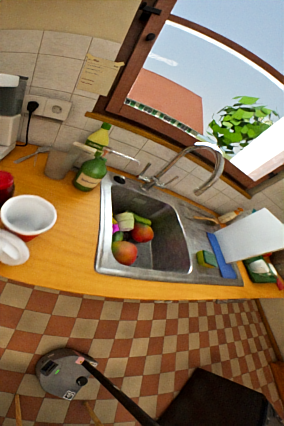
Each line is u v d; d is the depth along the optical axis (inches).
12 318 28.97
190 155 15.99
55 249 12.12
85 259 11.72
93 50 9.38
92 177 15.55
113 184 20.19
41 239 12.65
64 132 21.33
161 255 17.44
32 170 19.43
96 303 33.99
